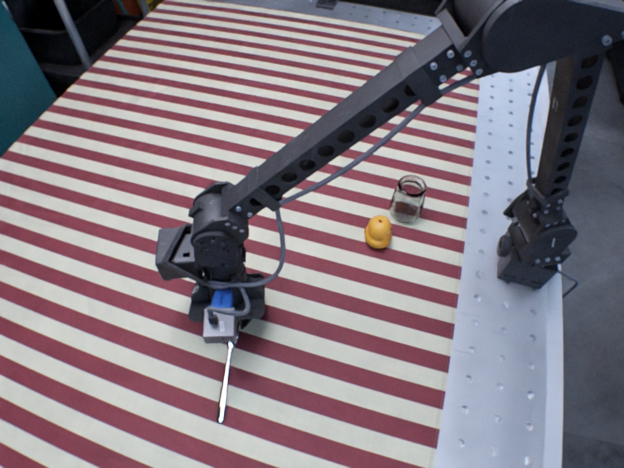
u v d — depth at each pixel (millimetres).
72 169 875
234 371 631
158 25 1230
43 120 972
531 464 552
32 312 679
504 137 947
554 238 585
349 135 426
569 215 1713
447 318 685
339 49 1148
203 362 638
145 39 1183
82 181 855
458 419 591
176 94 1026
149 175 865
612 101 2193
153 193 837
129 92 1033
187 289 712
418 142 930
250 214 488
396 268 740
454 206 824
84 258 745
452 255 757
